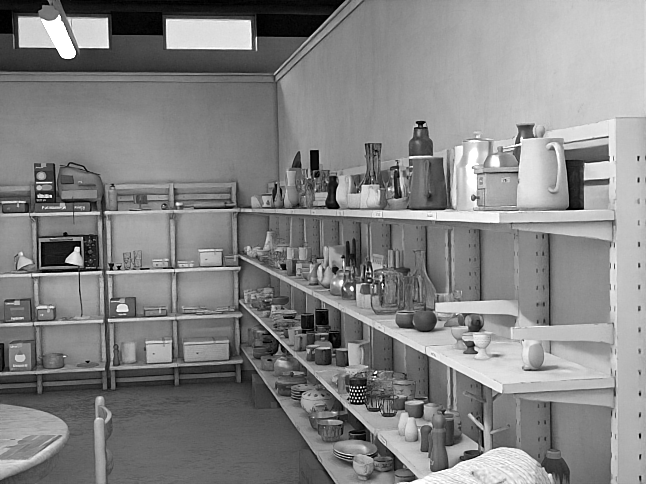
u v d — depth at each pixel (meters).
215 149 8.204
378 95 4.777
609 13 2.417
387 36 4.572
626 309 2.226
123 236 8.091
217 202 7.913
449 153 3.427
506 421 3.193
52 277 7.997
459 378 3.395
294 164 6.767
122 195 8.056
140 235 8.117
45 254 7.897
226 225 8.247
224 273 8.260
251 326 8.321
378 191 3.570
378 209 3.606
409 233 4.020
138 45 8.588
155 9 7.793
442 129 3.780
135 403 7.457
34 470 3.147
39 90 7.920
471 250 3.385
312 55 6.554
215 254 7.948
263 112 8.267
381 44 4.689
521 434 2.819
